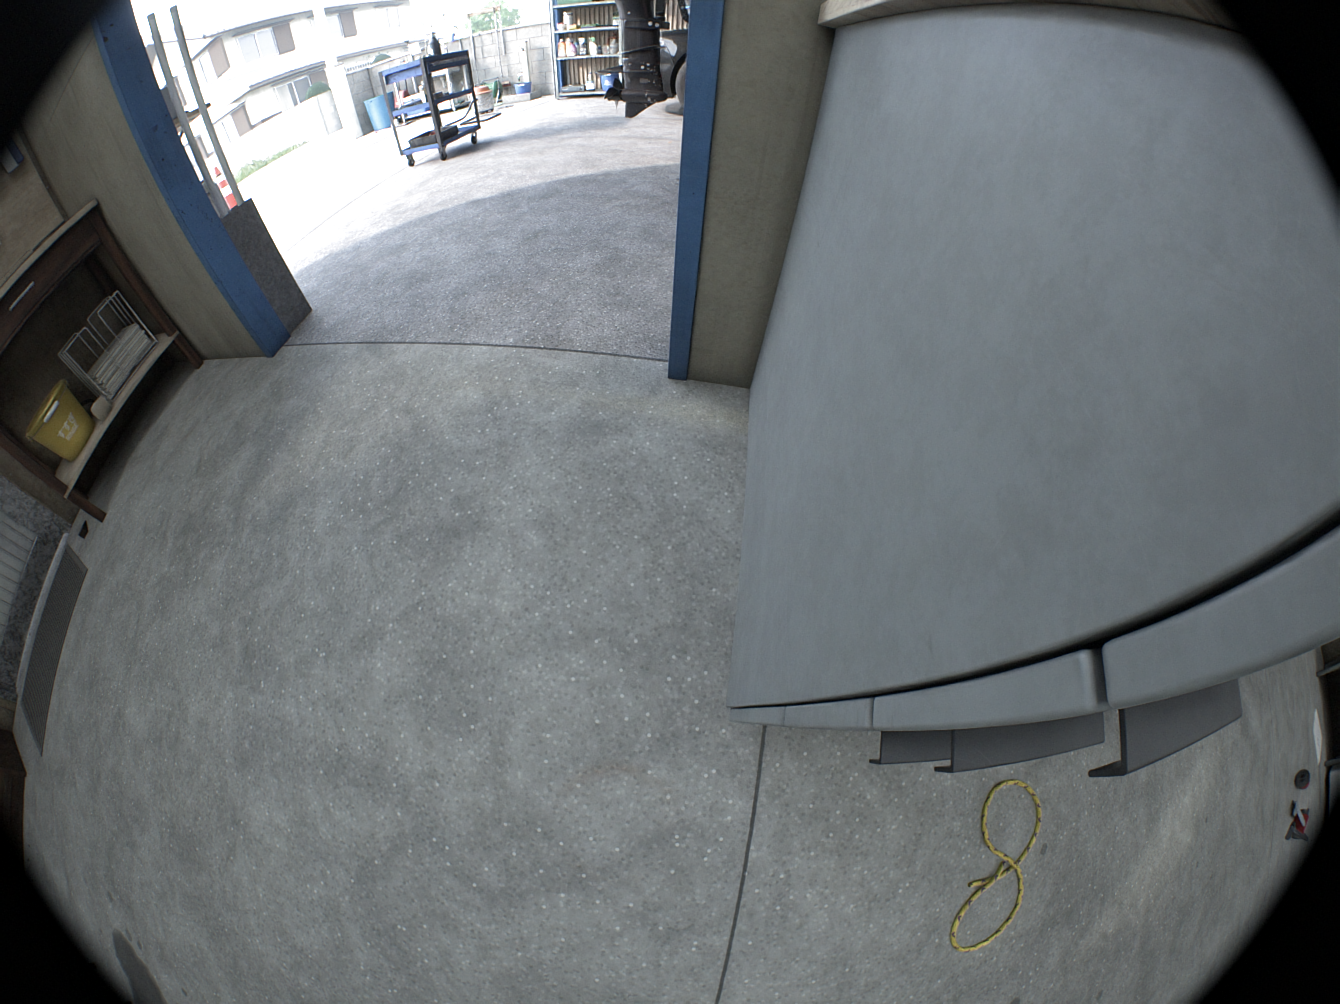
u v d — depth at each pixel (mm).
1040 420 93
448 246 1283
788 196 513
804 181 454
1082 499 75
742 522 721
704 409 856
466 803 460
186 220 489
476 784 477
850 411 267
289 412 841
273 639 547
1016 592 96
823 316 351
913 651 147
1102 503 67
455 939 335
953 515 138
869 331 241
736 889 411
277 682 507
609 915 386
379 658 561
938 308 156
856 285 267
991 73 82
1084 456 75
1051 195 75
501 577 652
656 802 483
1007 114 83
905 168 176
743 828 462
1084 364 74
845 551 244
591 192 1548
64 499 525
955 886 373
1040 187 79
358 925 311
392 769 470
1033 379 96
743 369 846
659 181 1647
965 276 132
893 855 421
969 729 211
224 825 333
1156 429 51
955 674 117
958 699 112
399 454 775
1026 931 285
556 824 458
